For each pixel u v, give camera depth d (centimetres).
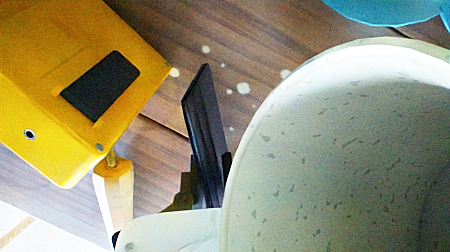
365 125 11.7
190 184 25.6
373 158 13.2
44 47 21.0
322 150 11.8
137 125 33.4
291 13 27.4
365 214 13.9
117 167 33.3
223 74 30.2
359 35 27.6
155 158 34.8
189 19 28.5
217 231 20.2
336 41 28.0
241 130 32.3
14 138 19.4
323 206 12.7
